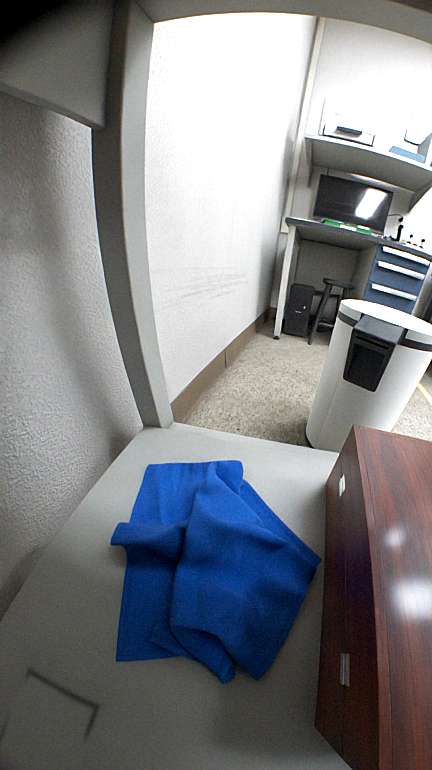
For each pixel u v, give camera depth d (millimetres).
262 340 1407
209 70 230
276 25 285
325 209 1242
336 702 109
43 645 117
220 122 360
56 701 87
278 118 684
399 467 224
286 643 177
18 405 188
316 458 392
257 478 337
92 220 211
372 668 93
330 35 548
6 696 70
